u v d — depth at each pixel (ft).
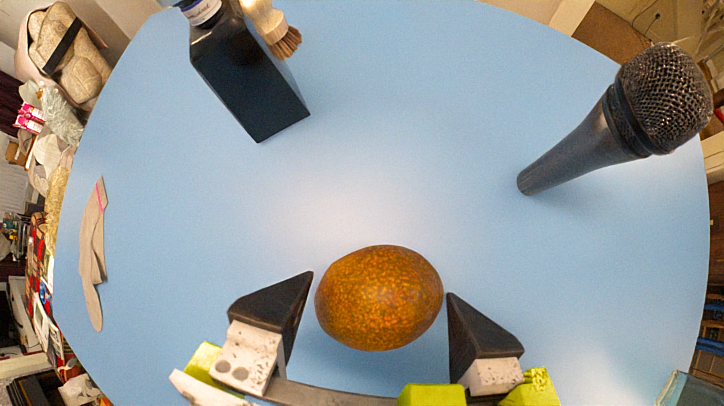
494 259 0.640
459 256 0.653
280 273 0.691
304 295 0.437
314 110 0.790
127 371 0.647
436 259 0.658
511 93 0.739
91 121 1.021
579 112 0.700
